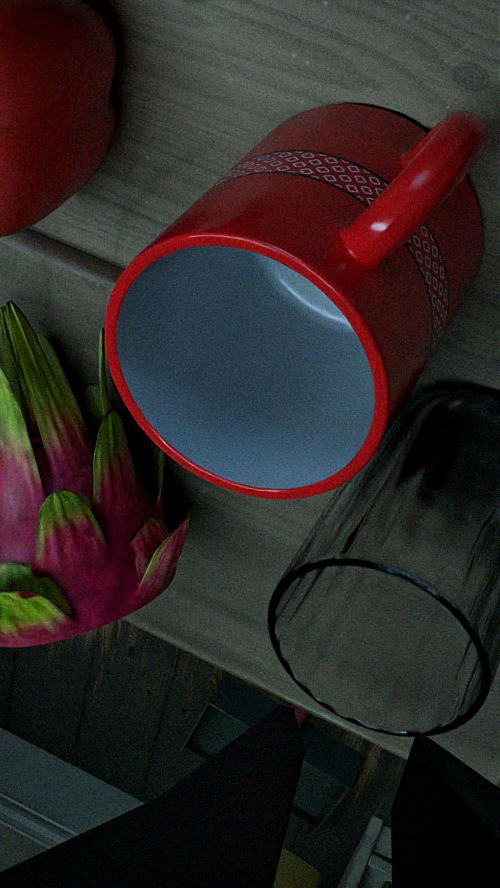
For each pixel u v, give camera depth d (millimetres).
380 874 1791
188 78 378
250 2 356
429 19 338
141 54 381
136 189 409
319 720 1779
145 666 1877
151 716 1943
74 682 1977
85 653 1922
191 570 503
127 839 80
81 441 436
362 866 1782
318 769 1739
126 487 431
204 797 92
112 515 427
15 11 333
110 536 427
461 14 334
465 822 105
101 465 418
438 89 348
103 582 425
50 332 462
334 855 1948
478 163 355
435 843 111
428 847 113
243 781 98
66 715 2039
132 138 399
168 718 1927
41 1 341
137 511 439
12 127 334
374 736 514
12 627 411
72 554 415
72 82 343
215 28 365
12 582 419
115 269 439
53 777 2090
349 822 1884
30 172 347
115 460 423
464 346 391
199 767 99
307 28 354
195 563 500
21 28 331
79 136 358
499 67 337
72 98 345
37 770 2094
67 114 347
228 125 382
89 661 1929
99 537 419
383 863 1794
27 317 462
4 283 457
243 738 111
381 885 1805
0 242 447
